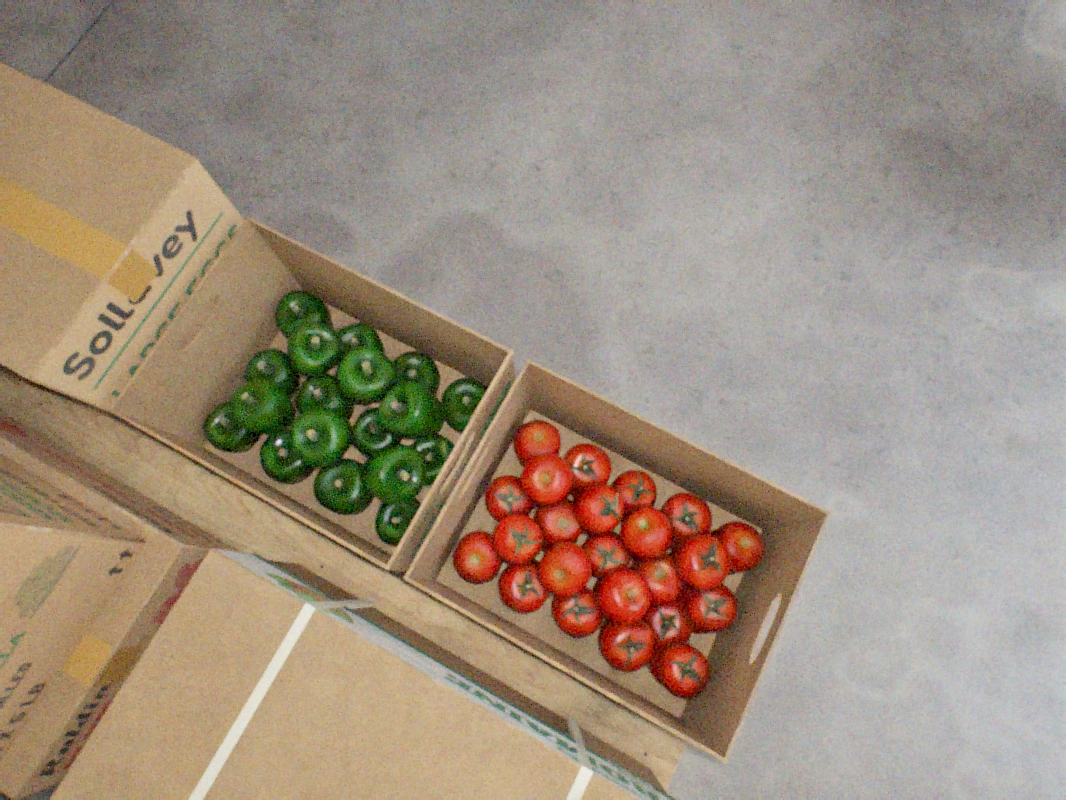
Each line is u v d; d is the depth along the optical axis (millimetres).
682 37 1450
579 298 1295
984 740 1087
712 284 1300
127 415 874
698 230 1330
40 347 758
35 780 801
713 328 1276
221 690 718
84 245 790
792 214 1337
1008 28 1449
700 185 1356
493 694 818
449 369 1104
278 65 1441
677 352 1264
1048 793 1066
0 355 756
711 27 1457
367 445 995
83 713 829
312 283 1057
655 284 1301
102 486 945
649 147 1380
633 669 882
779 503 865
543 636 995
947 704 1102
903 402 1235
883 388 1242
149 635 888
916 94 1407
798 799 1068
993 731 1090
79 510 822
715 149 1377
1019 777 1073
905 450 1212
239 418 962
